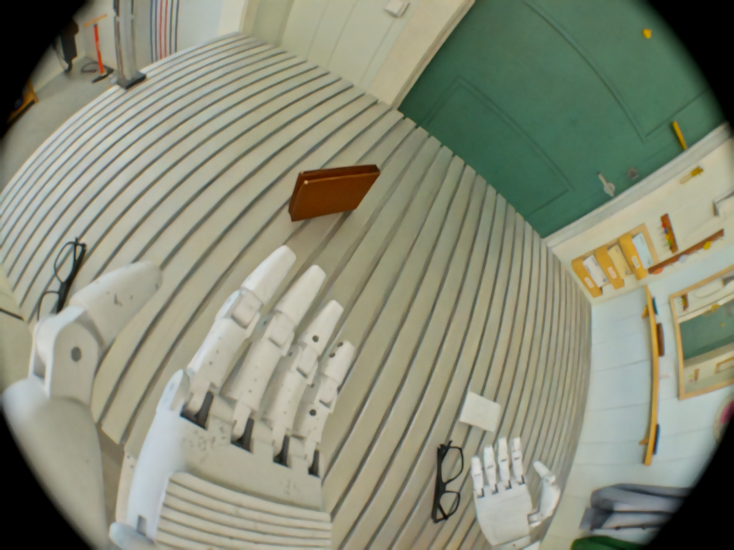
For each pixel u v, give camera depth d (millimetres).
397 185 469
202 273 278
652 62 242
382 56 689
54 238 178
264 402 259
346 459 268
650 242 642
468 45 586
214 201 313
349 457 270
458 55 631
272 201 350
